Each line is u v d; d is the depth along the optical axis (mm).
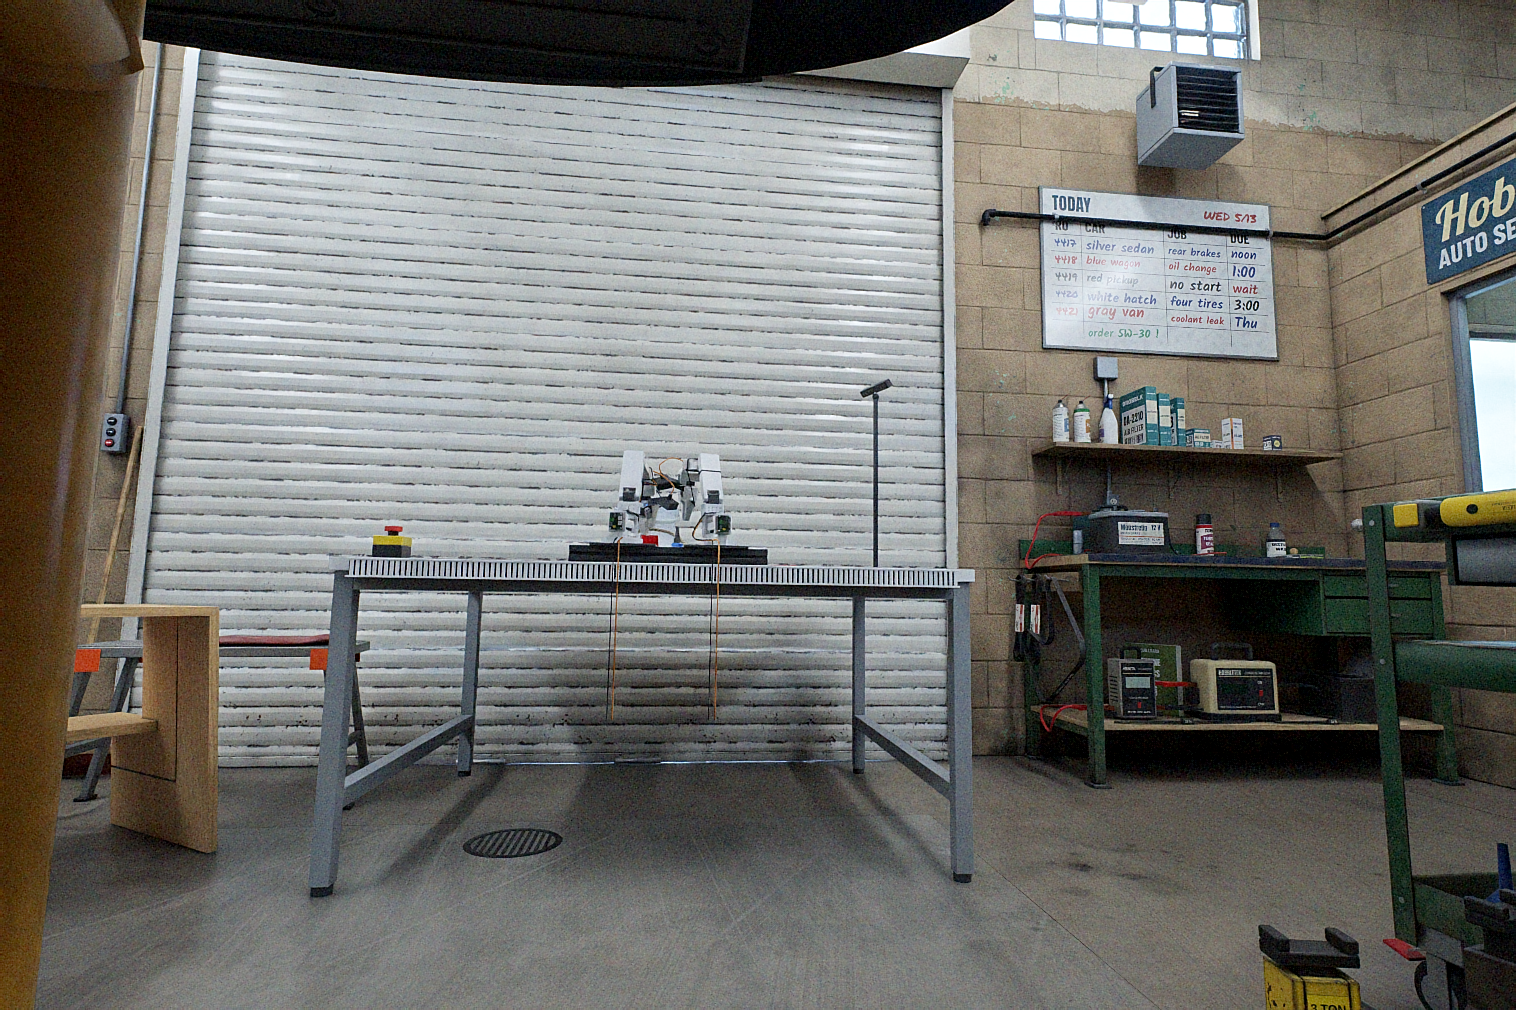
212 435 3186
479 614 3016
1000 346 3714
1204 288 3867
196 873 1915
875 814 2516
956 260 3738
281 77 3423
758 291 3558
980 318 3719
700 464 2100
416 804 2549
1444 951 1285
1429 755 3381
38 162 454
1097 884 1934
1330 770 3324
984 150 3823
